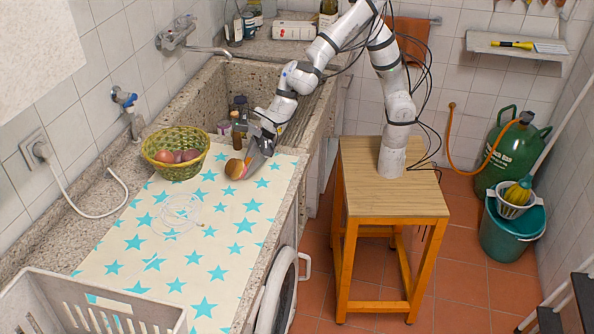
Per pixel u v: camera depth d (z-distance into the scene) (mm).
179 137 1464
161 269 1129
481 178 2530
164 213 1270
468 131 2648
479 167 2541
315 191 2368
